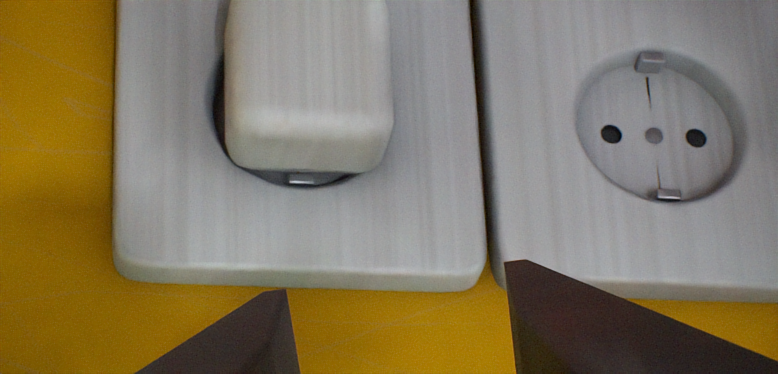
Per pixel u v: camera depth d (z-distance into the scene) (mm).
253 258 462
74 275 462
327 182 481
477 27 505
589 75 500
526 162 484
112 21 495
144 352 457
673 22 510
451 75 492
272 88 454
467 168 481
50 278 461
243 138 456
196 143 473
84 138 479
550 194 481
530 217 478
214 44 486
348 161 465
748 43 511
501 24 501
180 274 462
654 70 508
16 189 470
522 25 502
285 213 468
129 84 477
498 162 483
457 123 486
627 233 480
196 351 125
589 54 501
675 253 480
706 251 481
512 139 487
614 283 475
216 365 120
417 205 474
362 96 457
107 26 494
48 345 454
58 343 454
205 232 463
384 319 470
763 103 503
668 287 478
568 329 118
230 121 458
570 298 126
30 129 478
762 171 494
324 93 456
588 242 477
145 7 487
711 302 485
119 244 459
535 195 481
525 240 475
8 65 484
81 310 459
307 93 455
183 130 474
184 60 482
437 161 481
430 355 467
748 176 493
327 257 465
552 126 490
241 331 129
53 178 473
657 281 477
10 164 473
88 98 484
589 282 474
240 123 453
